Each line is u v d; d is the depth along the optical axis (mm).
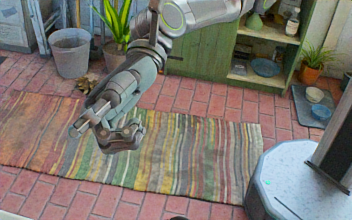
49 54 2484
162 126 2051
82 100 2172
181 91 2322
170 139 1978
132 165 1817
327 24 2341
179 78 2434
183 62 2320
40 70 2397
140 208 1636
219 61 2256
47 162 1785
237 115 2181
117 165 1809
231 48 2175
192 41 2203
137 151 1893
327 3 2245
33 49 2558
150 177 1764
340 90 2477
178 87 2356
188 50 2252
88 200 1645
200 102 2253
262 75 2326
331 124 1391
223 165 1859
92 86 2234
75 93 2232
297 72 2605
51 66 2440
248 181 1785
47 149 1855
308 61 2436
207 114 2171
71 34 2367
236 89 2386
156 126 2048
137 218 1594
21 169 1750
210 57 2251
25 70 2386
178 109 2187
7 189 1649
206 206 1665
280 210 1365
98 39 2755
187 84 2383
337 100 2384
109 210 1613
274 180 1479
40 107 2101
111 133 470
